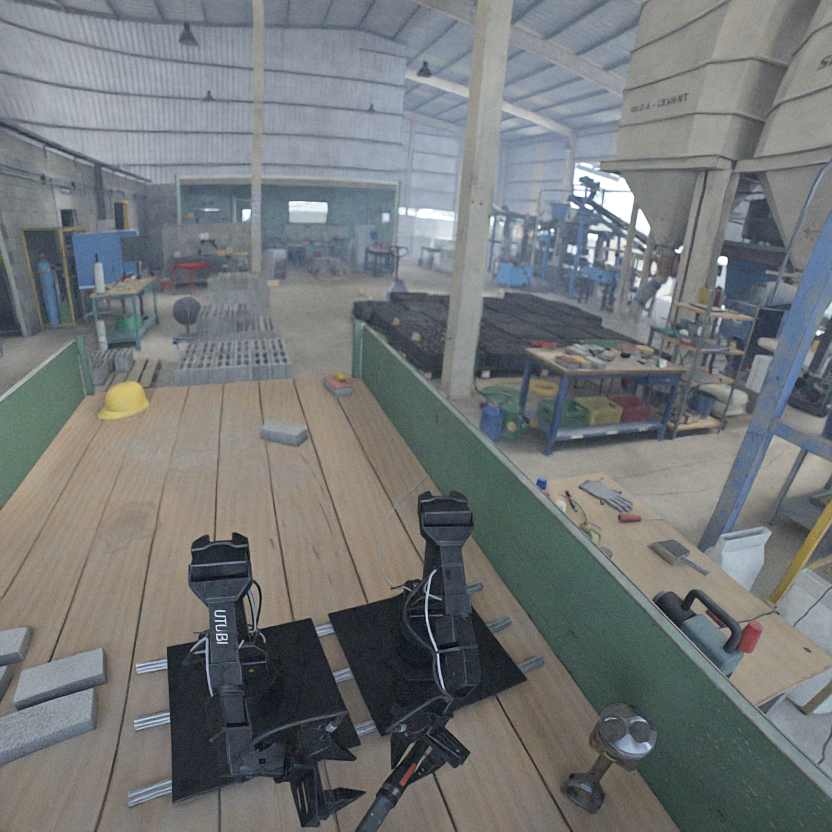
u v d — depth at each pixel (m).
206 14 12.969
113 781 0.729
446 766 0.827
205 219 16.354
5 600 1.065
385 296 10.816
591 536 1.488
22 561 1.201
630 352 4.320
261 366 3.524
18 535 1.299
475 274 4.516
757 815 0.601
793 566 2.240
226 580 0.673
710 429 4.868
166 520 1.481
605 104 17.403
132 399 2.199
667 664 0.758
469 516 0.867
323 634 1.123
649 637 0.805
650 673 0.798
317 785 0.551
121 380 4.596
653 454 4.161
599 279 12.038
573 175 22.624
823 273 1.883
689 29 6.743
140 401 2.249
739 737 0.616
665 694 0.759
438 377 5.675
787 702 1.797
